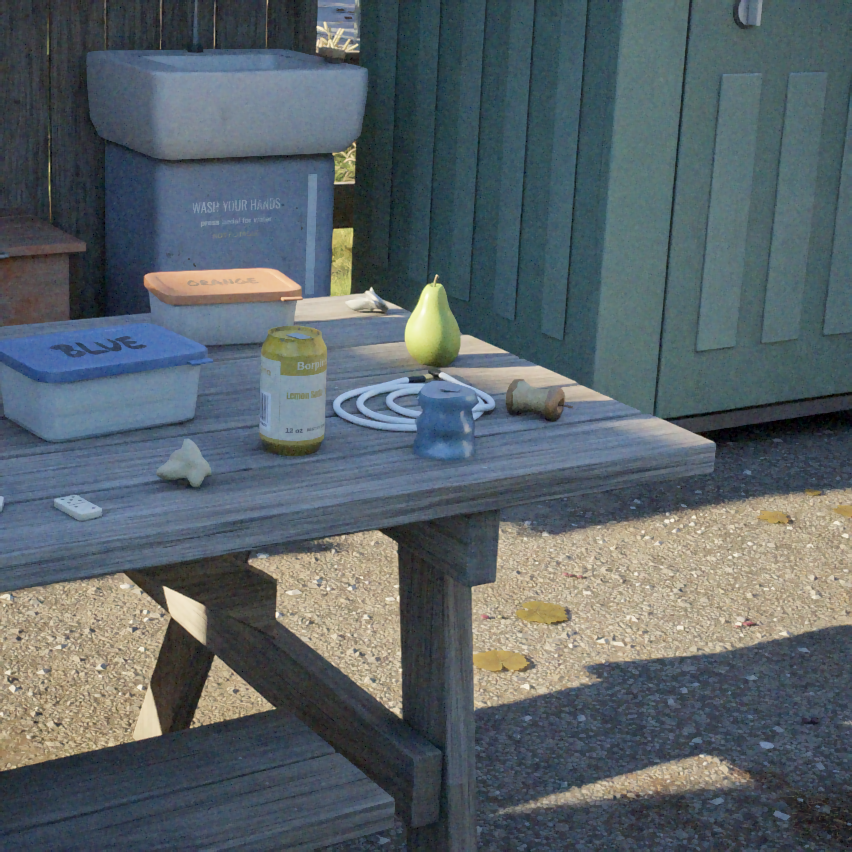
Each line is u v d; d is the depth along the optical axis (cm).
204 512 164.7
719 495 406.7
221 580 216.1
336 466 179.1
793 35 407.2
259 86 414.5
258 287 222.4
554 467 182.3
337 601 337.7
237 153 420.9
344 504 169.7
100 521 161.2
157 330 195.7
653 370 413.6
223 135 414.2
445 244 452.8
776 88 409.0
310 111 423.7
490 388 208.8
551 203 411.0
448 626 195.7
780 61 407.4
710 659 320.6
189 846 169.6
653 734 291.3
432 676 199.0
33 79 437.5
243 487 171.8
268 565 353.3
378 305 238.6
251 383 206.0
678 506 398.2
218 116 411.7
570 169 403.2
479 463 182.2
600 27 388.9
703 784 275.9
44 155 444.3
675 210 403.5
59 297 406.3
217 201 425.9
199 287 220.9
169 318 217.9
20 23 431.9
